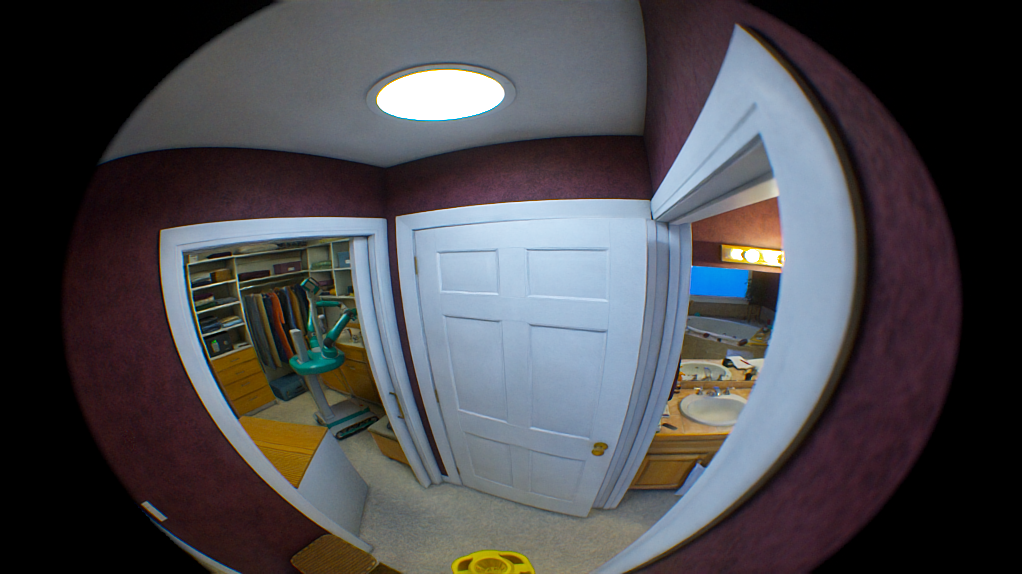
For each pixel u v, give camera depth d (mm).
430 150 1001
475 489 1651
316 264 2807
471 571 606
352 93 412
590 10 139
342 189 972
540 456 1255
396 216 1218
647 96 471
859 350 56
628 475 1218
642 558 165
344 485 1233
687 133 300
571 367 1050
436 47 280
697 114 225
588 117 690
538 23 204
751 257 1205
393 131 736
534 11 160
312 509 688
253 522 367
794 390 97
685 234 869
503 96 548
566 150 910
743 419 158
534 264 1011
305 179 789
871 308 50
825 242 76
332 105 446
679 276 918
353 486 1336
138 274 256
